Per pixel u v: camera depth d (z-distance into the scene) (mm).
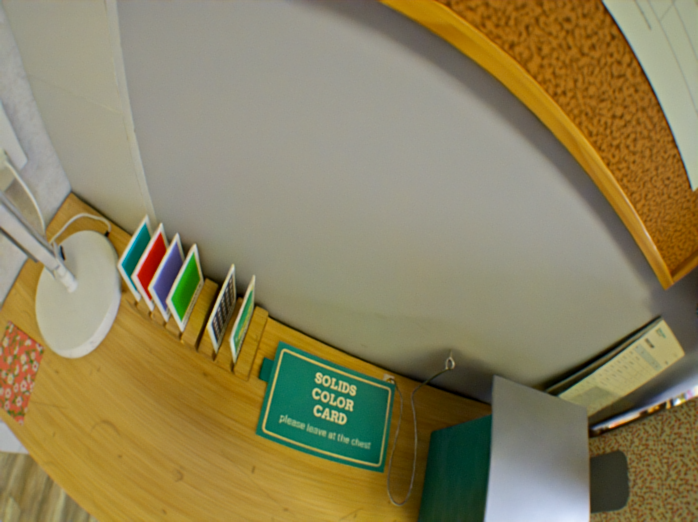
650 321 227
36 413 212
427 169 207
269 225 302
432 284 299
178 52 177
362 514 346
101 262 344
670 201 121
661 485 220
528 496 225
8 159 188
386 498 367
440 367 440
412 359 441
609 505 311
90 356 297
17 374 213
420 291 313
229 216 309
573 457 267
